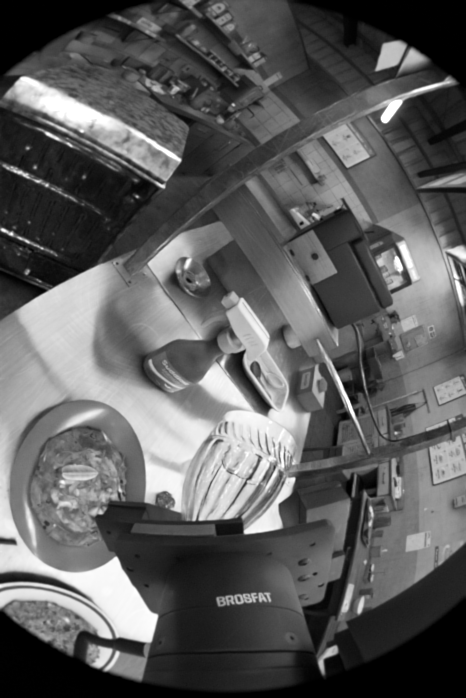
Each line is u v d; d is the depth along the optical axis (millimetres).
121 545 83
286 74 1976
